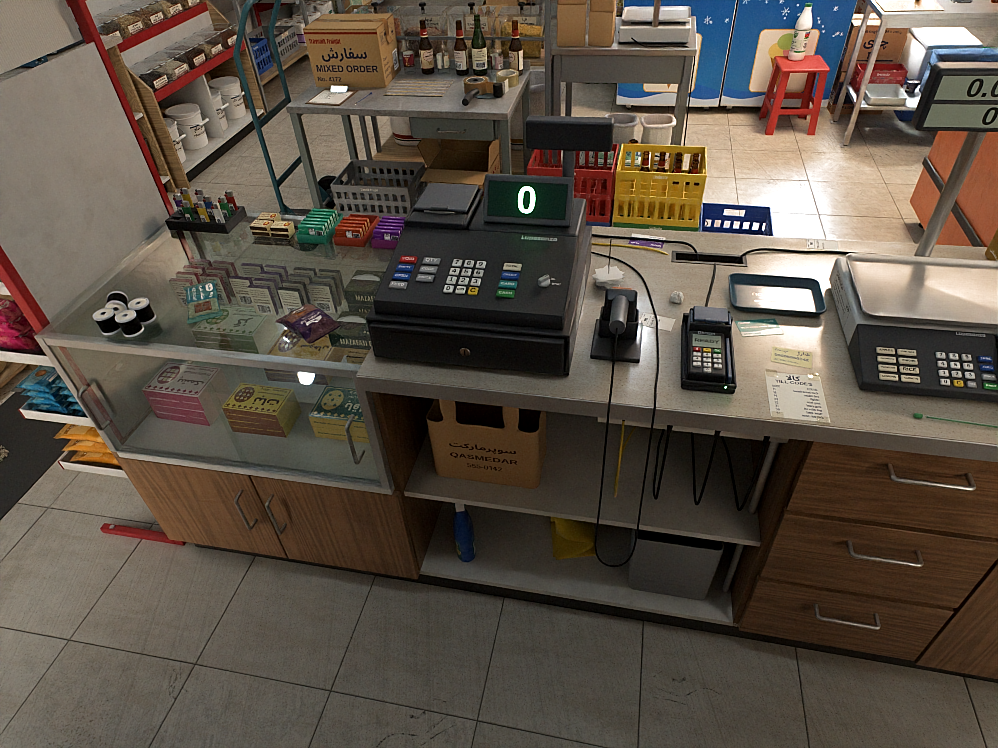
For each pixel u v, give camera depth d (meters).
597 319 1.419
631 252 1.637
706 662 1.765
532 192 1.369
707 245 1.644
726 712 1.669
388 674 1.781
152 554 2.108
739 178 3.863
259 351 1.969
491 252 1.351
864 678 1.717
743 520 1.551
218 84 4.567
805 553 1.449
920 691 1.688
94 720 1.734
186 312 2.024
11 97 1.413
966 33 4.163
